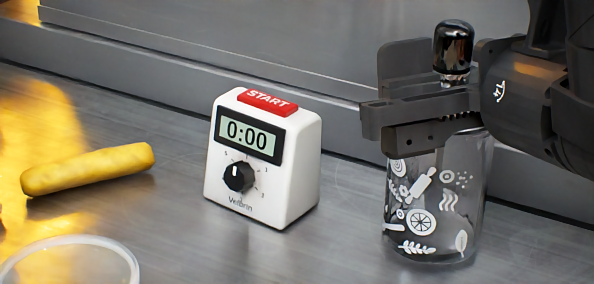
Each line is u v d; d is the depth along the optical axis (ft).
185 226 2.128
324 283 1.961
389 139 1.571
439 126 1.570
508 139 1.521
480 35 2.163
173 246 2.060
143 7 2.601
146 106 2.640
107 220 2.140
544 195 2.224
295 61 2.438
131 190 2.254
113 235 2.090
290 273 1.988
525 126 1.442
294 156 2.058
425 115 1.530
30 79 2.768
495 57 1.537
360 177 2.338
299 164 2.084
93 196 2.226
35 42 2.815
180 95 2.631
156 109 2.626
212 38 2.534
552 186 2.204
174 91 2.635
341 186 2.296
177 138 2.481
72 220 2.136
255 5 2.422
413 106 1.518
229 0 2.454
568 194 2.193
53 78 2.780
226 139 2.134
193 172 2.334
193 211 2.183
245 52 2.502
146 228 2.117
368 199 2.249
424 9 2.202
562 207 2.215
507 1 2.098
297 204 2.133
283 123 2.056
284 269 1.999
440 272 2.006
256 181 2.122
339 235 2.115
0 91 2.691
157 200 2.219
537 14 1.449
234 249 2.057
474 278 1.991
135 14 2.625
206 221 2.148
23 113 2.579
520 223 2.179
